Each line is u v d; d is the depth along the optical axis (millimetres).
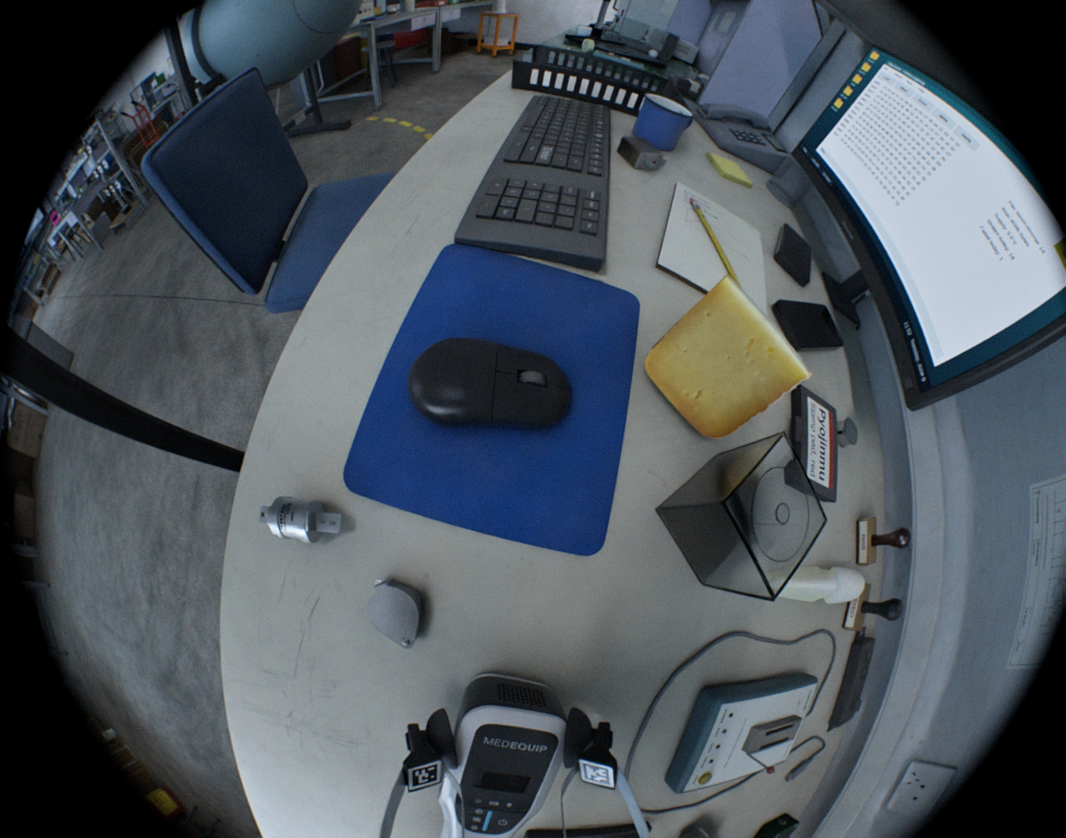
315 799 103
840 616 231
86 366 576
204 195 257
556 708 144
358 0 416
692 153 425
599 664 191
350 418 209
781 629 218
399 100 1549
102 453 564
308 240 549
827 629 224
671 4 707
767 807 145
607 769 96
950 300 133
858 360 351
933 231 134
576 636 195
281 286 520
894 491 284
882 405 329
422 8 1017
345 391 213
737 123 478
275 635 153
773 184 469
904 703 122
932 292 155
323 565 178
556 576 205
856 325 389
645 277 293
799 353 314
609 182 336
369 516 194
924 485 222
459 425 199
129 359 722
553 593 201
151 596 523
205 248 317
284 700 136
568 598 202
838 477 277
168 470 700
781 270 360
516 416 199
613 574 211
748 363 196
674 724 181
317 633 162
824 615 228
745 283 317
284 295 521
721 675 199
